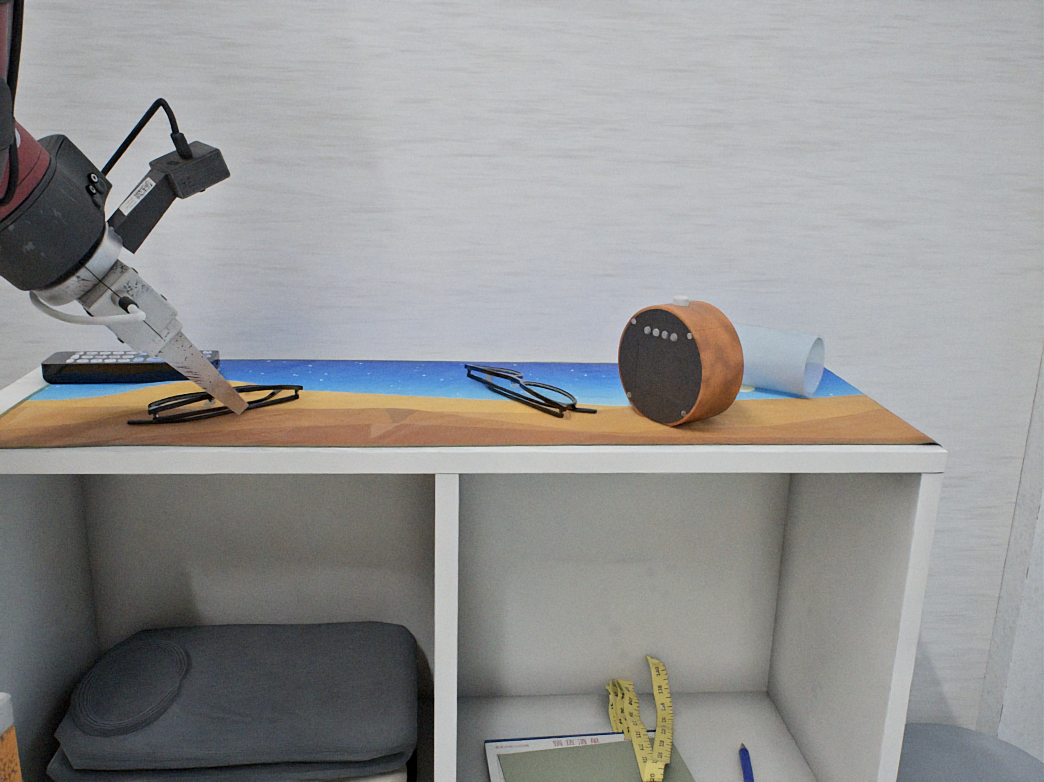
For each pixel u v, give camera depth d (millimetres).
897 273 1006
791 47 936
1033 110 970
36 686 884
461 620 1070
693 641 1098
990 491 1083
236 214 940
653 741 1010
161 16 887
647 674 1106
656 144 951
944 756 1047
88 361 870
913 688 1147
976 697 1157
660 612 1085
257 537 1025
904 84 953
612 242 975
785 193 974
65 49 889
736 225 979
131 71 898
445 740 795
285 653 963
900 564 796
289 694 894
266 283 961
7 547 824
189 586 1035
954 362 1037
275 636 993
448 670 777
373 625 1019
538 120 937
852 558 889
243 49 900
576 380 927
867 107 957
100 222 663
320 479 1013
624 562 1065
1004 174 985
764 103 948
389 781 849
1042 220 1001
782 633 1071
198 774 815
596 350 1004
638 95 937
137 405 813
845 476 905
